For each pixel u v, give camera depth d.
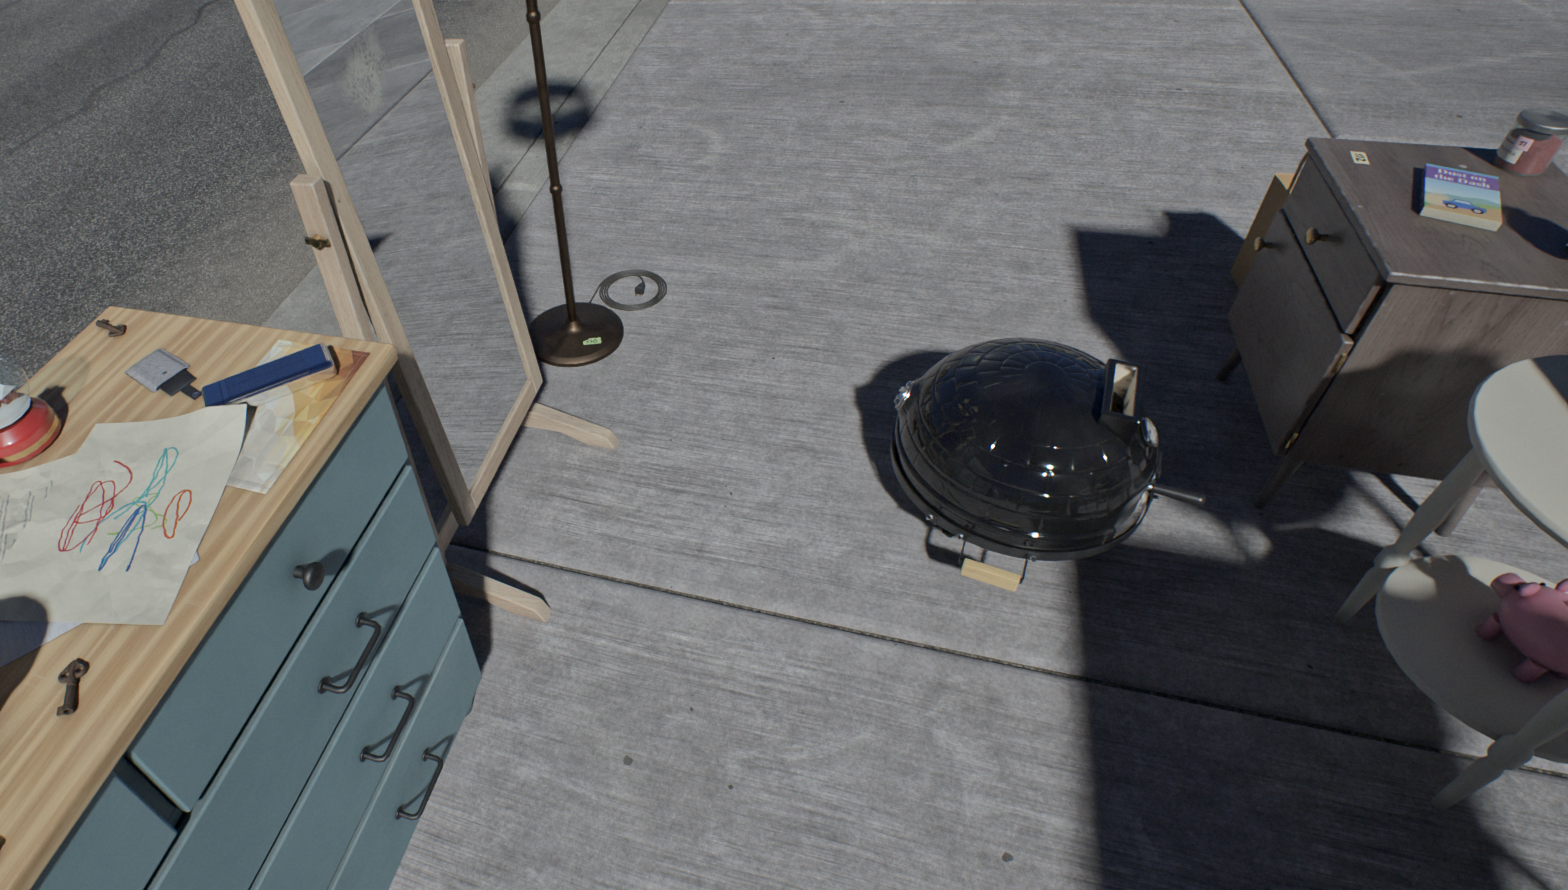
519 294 2.602
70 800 0.670
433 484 2.065
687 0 4.349
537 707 1.601
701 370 2.236
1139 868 1.252
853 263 2.490
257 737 0.913
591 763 1.507
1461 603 1.284
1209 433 1.847
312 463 0.928
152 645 0.771
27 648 0.786
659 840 1.394
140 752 0.748
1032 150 2.828
